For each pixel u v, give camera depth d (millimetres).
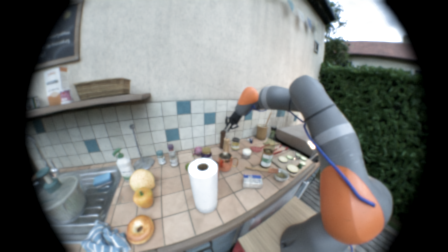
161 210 352
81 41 264
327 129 253
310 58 1269
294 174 571
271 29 813
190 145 819
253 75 906
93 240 142
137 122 578
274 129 563
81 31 240
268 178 571
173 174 557
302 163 656
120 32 369
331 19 1059
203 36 605
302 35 1036
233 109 897
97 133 459
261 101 542
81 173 379
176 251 235
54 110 191
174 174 558
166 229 285
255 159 747
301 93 309
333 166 203
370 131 1003
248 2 620
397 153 632
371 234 82
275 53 935
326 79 1451
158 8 408
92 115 418
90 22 249
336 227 136
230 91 856
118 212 286
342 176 172
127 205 328
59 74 199
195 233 292
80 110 369
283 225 409
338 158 206
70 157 374
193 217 348
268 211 502
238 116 741
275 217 455
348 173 169
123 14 331
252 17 691
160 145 702
